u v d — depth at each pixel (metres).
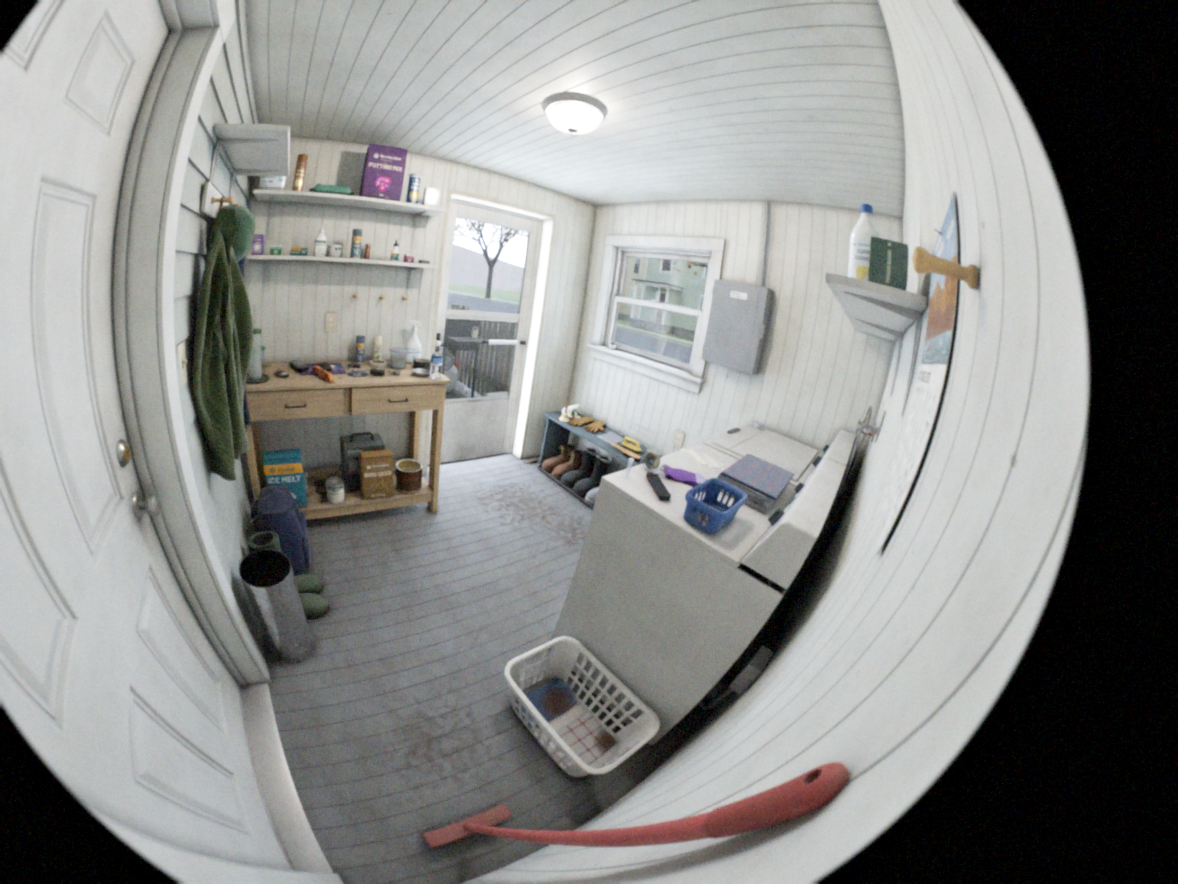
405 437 2.539
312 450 2.198
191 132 0.501
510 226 2.645
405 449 2.565
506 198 2.422
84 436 0.350
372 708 0.927
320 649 1.130
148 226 0.477
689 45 0.636
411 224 2.144
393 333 2.292
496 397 3.026
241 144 0.815
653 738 0.792
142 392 0.554
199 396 0.818
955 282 0.152
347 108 1.313
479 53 0.895
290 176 1.670
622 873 0.080
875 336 1.080
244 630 0.836
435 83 1.118
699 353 2.141
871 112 0.470
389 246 2.116
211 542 0.772
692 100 0.929
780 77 0.592
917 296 0.339
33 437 0.197
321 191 1.624
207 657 0.650
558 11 0.634
